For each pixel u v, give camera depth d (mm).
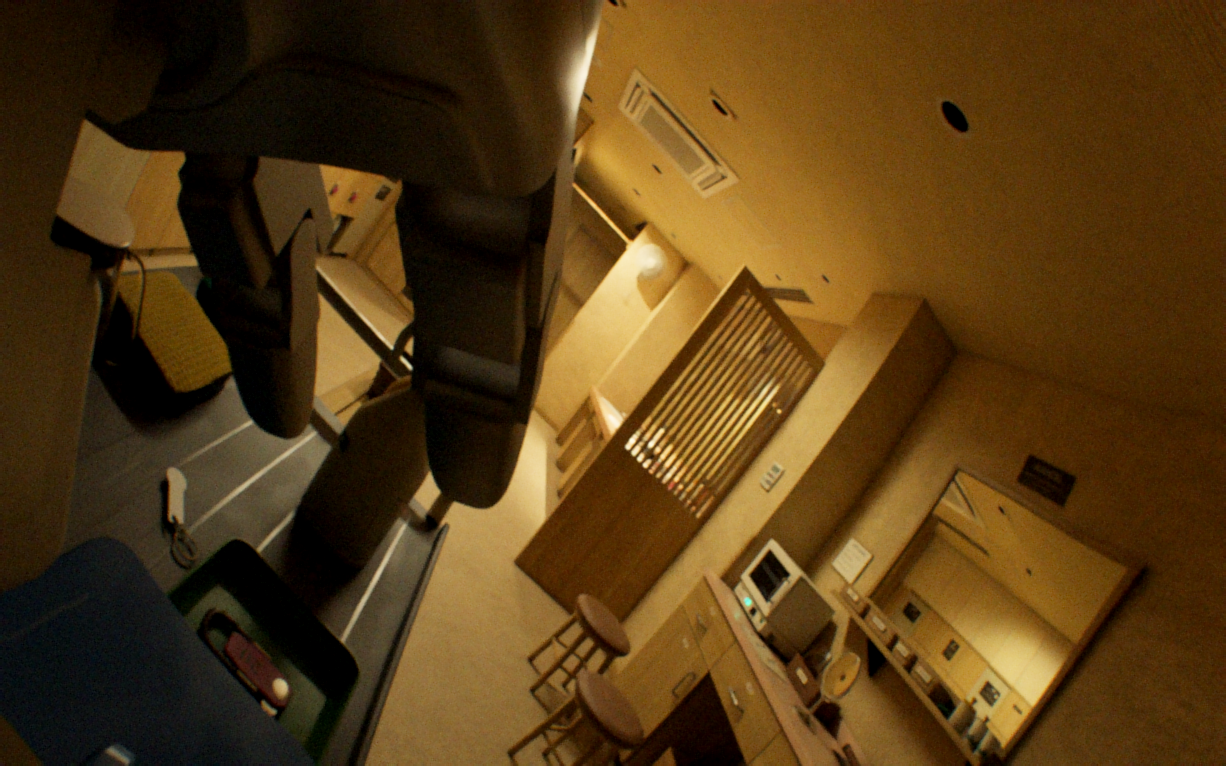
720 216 4737
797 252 3908
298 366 131
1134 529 1250
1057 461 1718
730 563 2869
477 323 99
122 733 131
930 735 1591
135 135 59
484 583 2849
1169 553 1157
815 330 4609
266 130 57
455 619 2378
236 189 89
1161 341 1210
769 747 1695
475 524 3314
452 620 2353
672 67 3164
